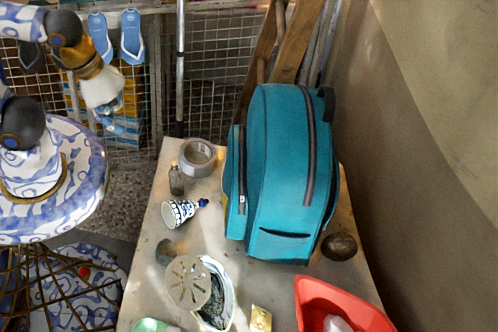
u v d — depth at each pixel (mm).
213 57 2518
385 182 991
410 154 877
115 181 2040
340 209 1072
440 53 790
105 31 1499
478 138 679
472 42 700
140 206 1916
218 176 1183
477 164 683
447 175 751
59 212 873
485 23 675
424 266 840
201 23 1887
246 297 907
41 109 867
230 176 942
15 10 704
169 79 2362
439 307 822
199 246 1009
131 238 1783
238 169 941
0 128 812
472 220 705
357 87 1282
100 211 1902
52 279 1409
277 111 860
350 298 847
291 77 1121
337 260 946
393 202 944
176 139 1307
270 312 885
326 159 799
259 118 871
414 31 910
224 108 2433
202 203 1090
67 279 1407
